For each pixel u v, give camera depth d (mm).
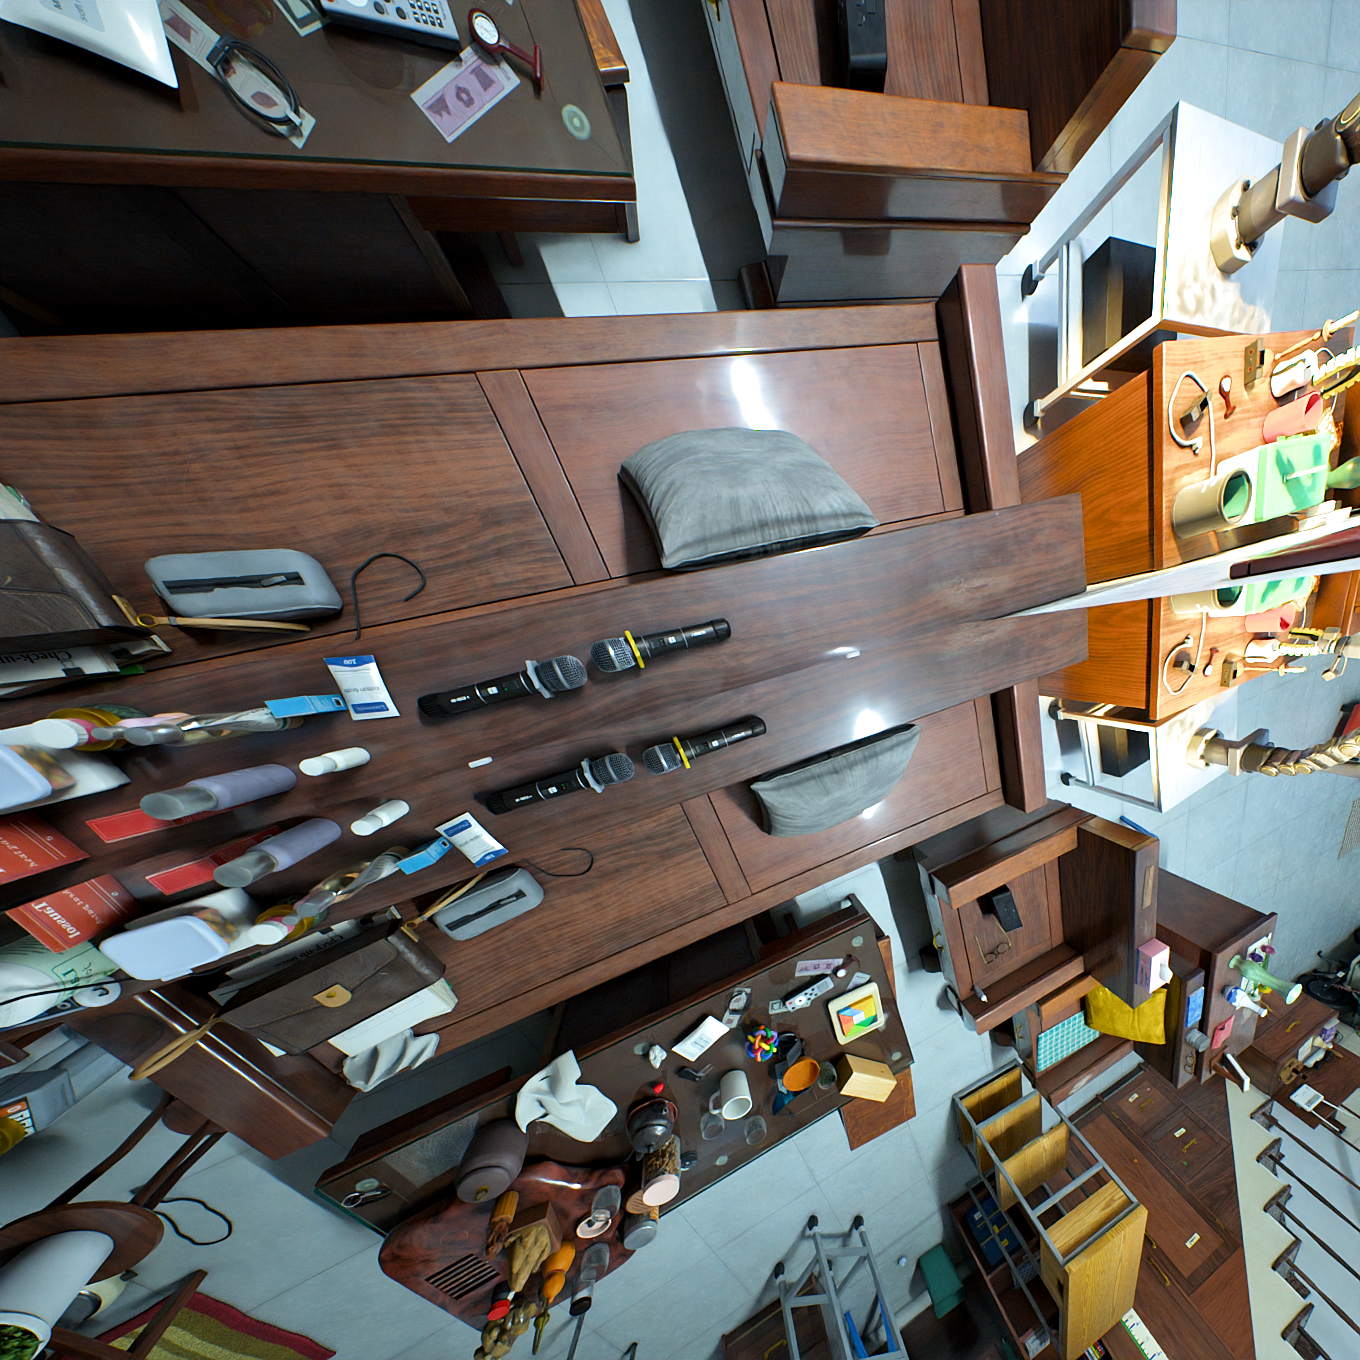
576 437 951
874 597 967
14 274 761
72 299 819
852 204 1012
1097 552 1452
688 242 1214
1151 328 1253
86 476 731
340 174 661
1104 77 889
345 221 812
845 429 1148
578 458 961
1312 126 1867
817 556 900
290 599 804
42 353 686
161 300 859
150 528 769
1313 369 1206
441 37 645
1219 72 1654
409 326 821
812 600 919
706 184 1197
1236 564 614
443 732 744
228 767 658
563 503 971
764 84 918
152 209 721
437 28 638
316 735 686
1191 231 1181
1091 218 1334
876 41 865
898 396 1176
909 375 1173
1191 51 1595
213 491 785
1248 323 1331
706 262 1239
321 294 925
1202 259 1215
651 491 838
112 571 766
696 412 1019
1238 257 1208
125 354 714
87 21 537
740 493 819
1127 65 880
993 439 1189
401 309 995
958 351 1149
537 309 1137
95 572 711
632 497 1015
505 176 720
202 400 755
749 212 1246
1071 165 1064
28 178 582
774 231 1014
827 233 1067
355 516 858
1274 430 1265
